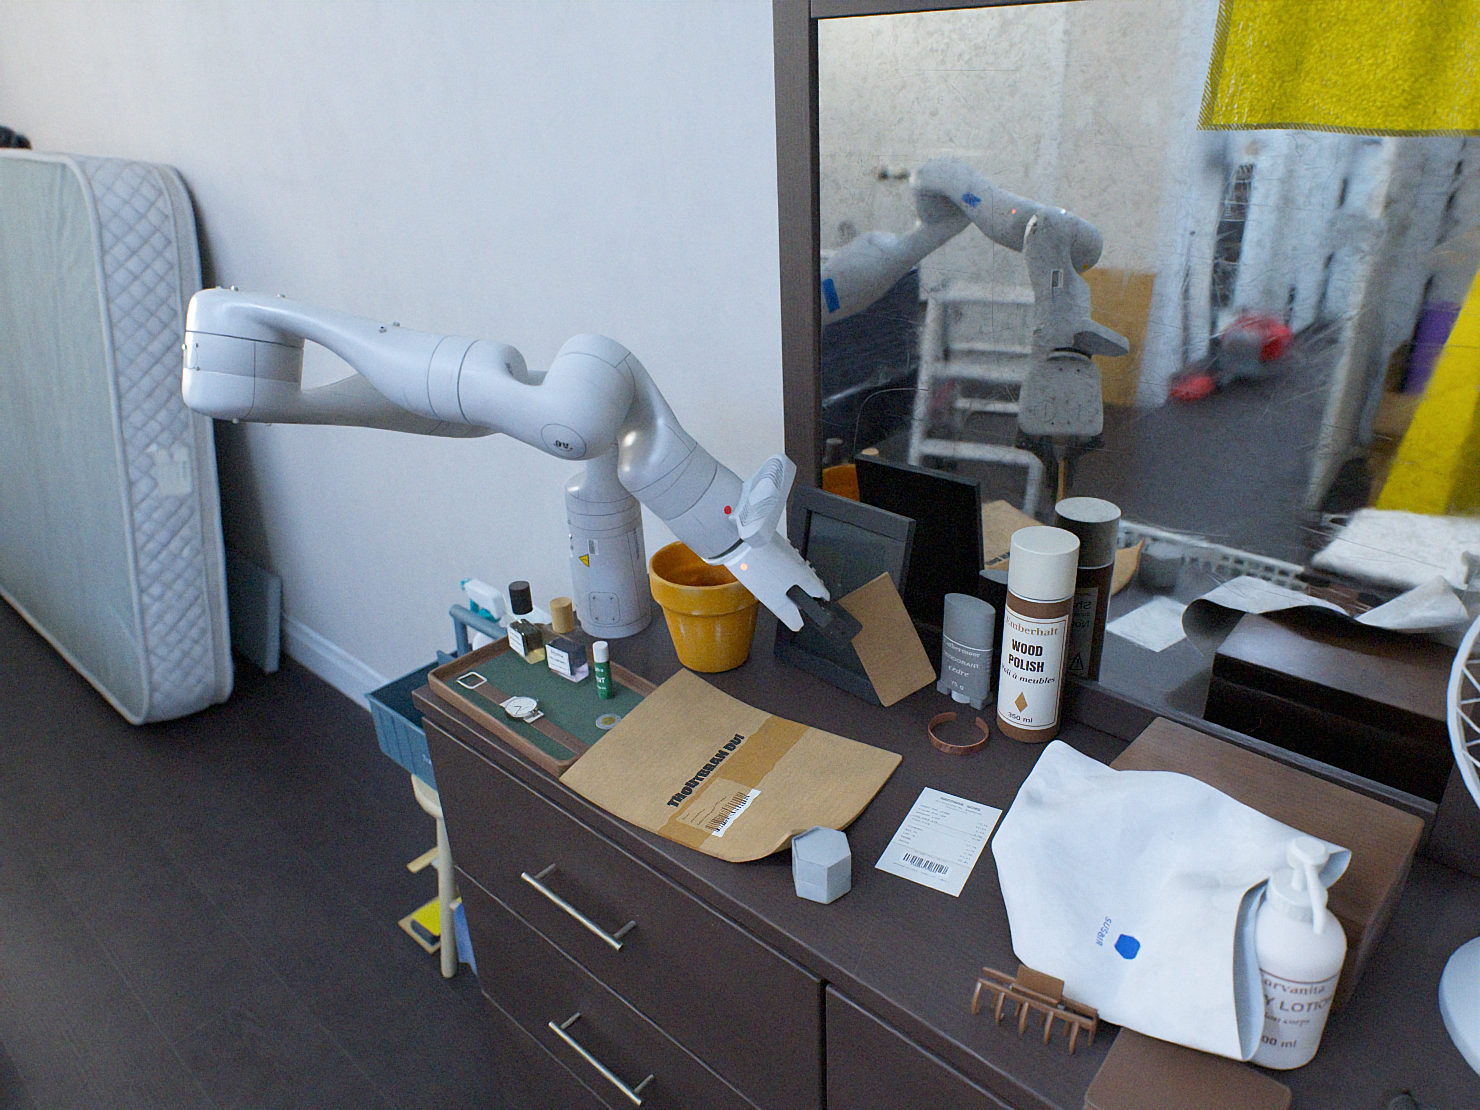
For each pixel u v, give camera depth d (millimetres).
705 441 1427
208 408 849
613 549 1252
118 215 2143
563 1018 1258
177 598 2435
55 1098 1671
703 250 1301
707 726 1108
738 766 1054
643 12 1230
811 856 877
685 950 987
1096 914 799
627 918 1046
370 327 831
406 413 981
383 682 2527
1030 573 990
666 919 991
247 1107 1641
